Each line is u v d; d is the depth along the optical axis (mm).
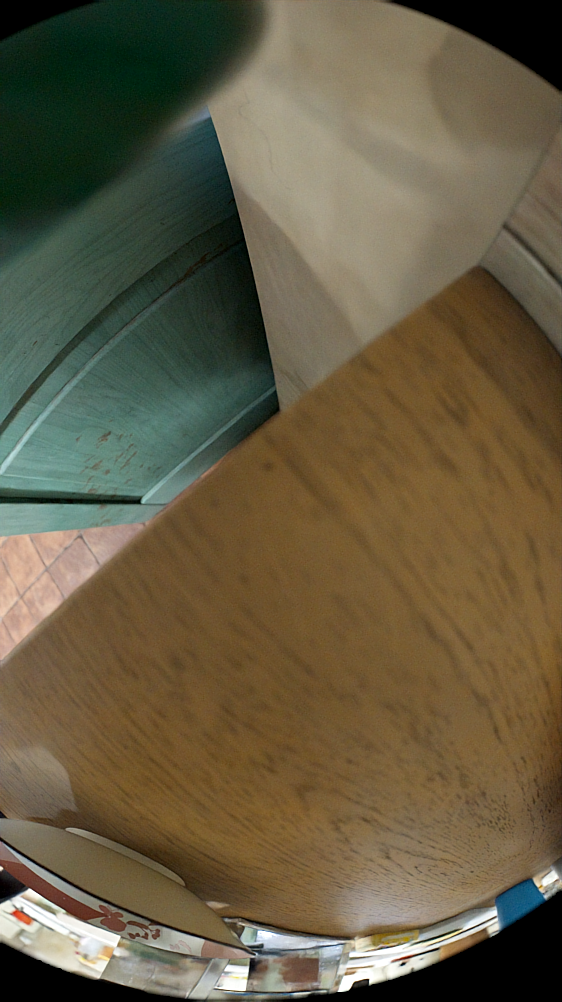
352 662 71
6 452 318
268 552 76
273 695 74
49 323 218
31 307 190
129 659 81
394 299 140
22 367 234
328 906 57
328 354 277
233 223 254
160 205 181
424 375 71
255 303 404
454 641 66
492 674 62
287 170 108
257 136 93
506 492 65
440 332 70
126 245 201
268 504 76
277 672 74
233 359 512
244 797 73
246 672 75
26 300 181
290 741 72
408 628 69
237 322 421
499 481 66
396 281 127
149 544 81
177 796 77
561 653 56
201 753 76
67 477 461
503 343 66
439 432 70
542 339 62
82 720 84
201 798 76
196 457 807
